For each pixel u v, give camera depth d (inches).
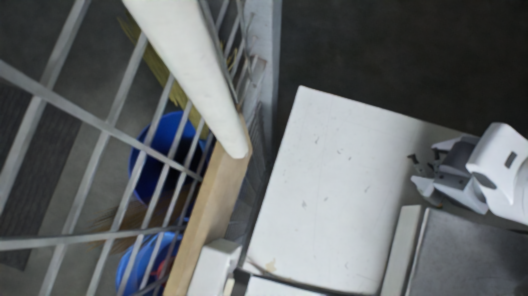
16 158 4.59
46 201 59.57
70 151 61.29
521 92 62.63
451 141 22.27
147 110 62.49
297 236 23.25
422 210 20.20
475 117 61.88
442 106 62.27
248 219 54.10
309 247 23.12
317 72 63.55
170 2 3.77
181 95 35.41
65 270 57.81
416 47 64.23
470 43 64.30
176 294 12.33
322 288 22.67
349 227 23.33
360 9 65.61
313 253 23.05
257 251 23.10
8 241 4.69
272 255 23.05
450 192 19.75
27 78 4.23
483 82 62.99
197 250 13.72
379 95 62.70
